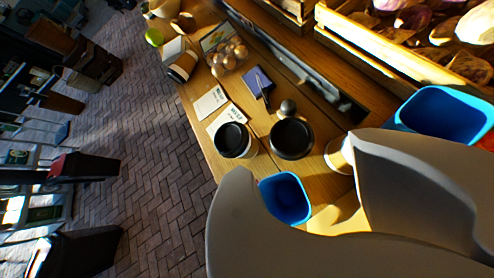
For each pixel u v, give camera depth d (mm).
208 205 1223
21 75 3948
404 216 64
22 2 5829
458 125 169
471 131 151
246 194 63
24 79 4030
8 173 1442
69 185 2043
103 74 2762
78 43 2175
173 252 1213
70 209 1906
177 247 1215
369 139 73
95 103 2698
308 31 370
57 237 1157
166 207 1378
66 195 1980
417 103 191
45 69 4091
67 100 2647
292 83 343
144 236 1372
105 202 1735
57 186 2022
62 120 3066
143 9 716
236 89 402
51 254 1064
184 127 1616
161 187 1476
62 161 1405
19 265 2019
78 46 2126
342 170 216
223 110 397
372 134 78
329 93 287
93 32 4252
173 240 1246
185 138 1558
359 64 280
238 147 224
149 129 1843
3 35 3389
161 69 2178
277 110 336
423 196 51
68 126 2802
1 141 4444
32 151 2015
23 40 3682
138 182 1627
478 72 186
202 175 1336
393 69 263
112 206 1672
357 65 286
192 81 486
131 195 1608
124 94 2377
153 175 1571
